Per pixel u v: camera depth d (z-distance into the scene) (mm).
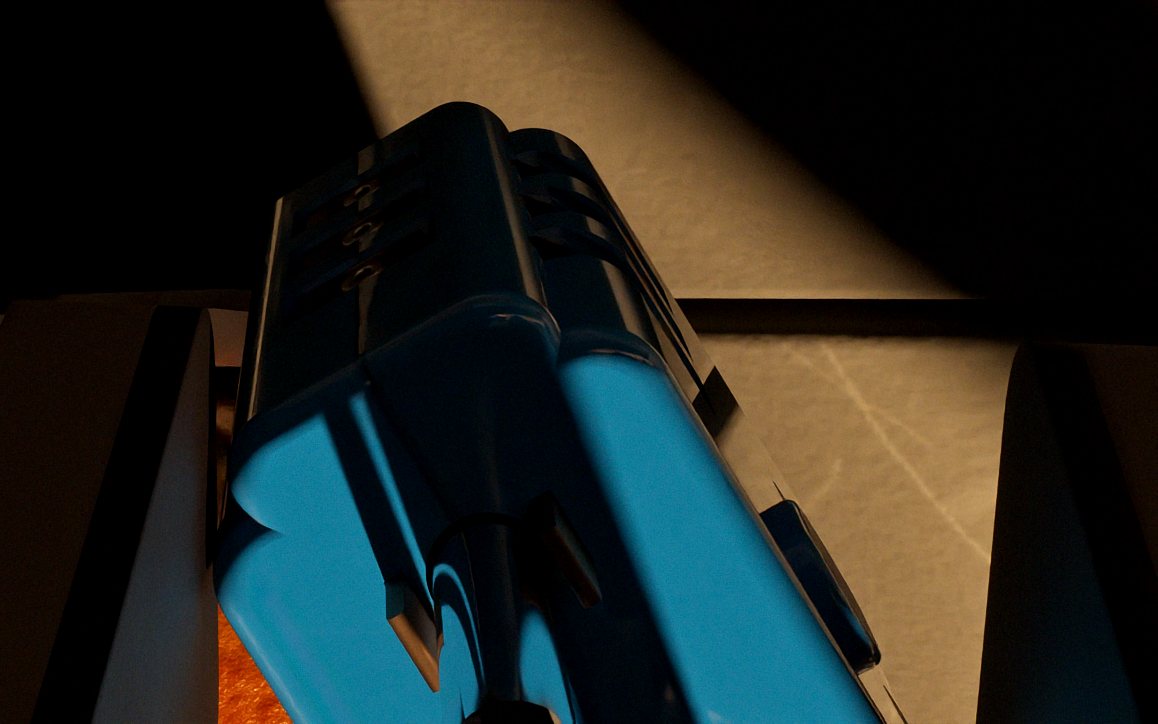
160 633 98
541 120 365
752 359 369
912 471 365
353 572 109
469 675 94
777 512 116
